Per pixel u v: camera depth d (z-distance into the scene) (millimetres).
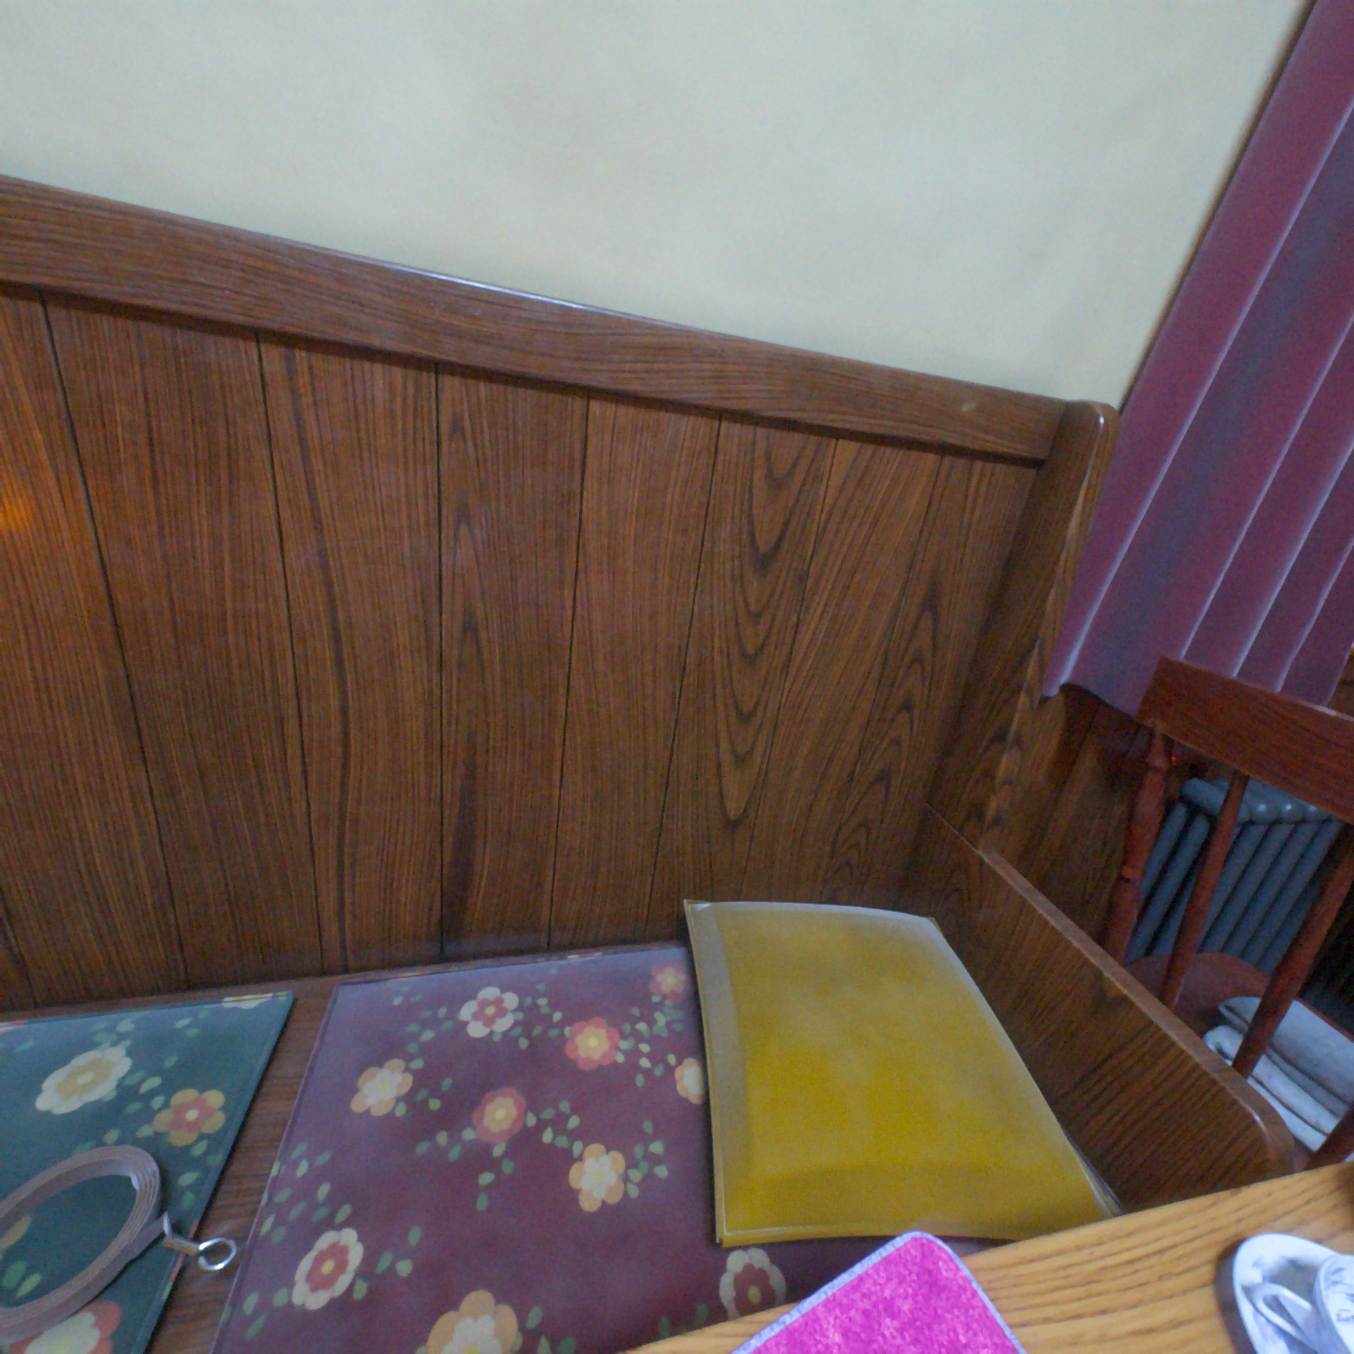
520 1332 455
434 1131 566
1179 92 654
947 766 865
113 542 536
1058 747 995
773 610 719
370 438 552
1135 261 712
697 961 720
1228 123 679
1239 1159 524
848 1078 555
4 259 449
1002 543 762
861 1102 541
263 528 559
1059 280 698
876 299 656
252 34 474
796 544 694
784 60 559
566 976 736
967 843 825
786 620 729
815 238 619
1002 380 727
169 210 499
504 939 808
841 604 739
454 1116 579
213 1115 574
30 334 474
